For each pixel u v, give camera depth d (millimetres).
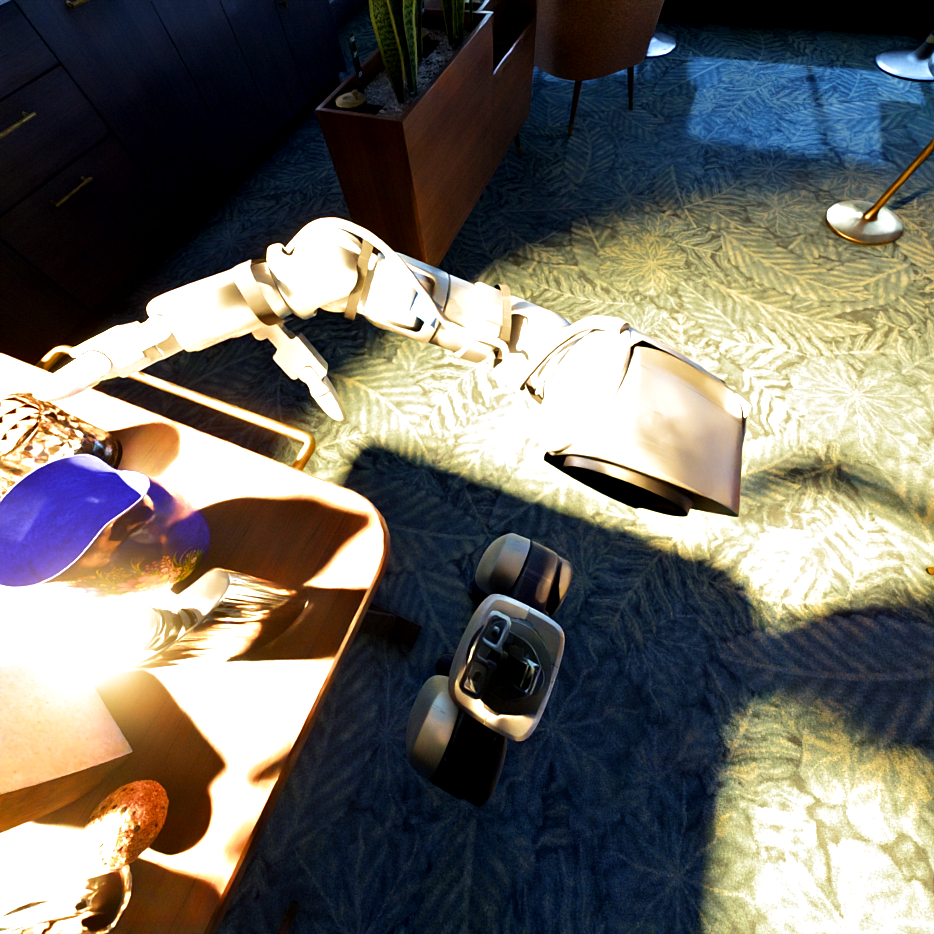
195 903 263
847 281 1608
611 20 1793
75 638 344
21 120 1327
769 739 983
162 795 278
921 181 1838
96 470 300
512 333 338
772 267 1671
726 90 2302
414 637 1124
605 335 173
